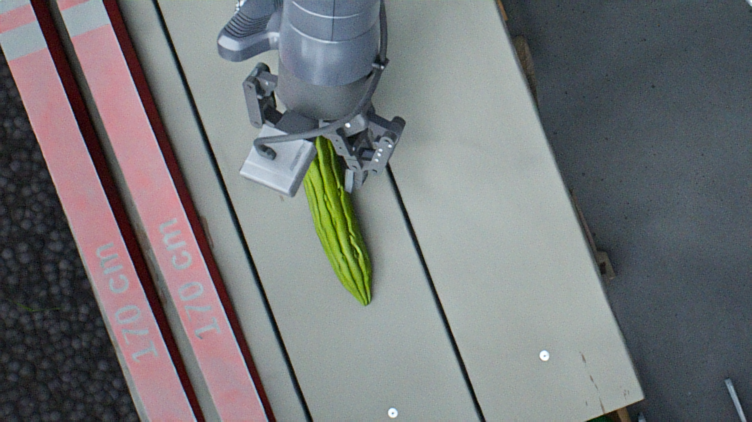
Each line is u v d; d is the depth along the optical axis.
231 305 0.947
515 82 0.957
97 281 0.932
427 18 0.959
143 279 0.938
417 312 0.950
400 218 0.953
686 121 1.682
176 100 0.956
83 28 0.930
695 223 1.677
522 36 1.671
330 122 0.850
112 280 0.932
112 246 0.932
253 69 0.870
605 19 1.688
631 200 1.678
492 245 0.952
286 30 0.773
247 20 0.796
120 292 0.933
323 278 0.951
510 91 0.957
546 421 0.947
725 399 1.667
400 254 0.952
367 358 0.948
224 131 0.955
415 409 0.947
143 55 0.958
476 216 0.953
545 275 0.951
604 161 1.680
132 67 0.937
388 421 0.946
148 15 0.959
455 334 0.949
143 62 0.958
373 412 0.947
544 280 0.951
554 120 1.682
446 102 0.957
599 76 1.685
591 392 0.948
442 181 0.954
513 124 0.956
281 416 0.946
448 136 0.956
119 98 0.930
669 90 1.684
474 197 0.954
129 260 0.932
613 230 1.676
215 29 0.959
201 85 0.957
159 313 0.941
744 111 1.684
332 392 0.947
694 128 1.682
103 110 0.930
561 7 1.689
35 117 0.929
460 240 0.952
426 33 0.959
